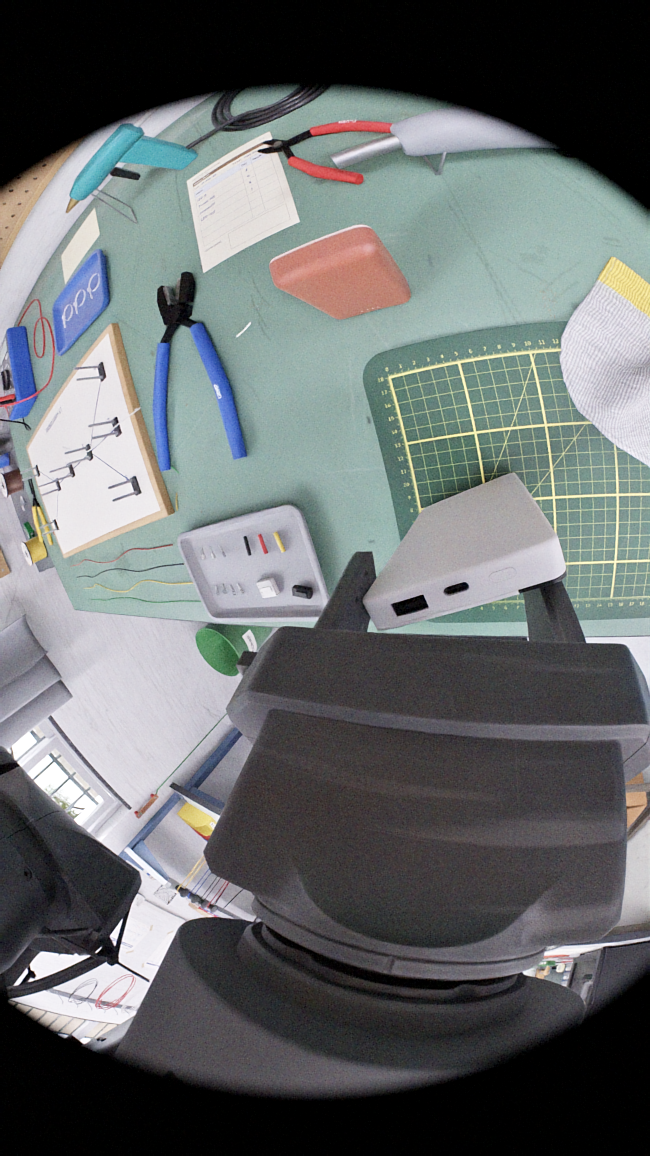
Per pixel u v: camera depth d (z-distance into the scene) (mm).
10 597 753
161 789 1198
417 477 224
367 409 219
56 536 552
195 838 1313
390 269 118
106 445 351
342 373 213
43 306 300
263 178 130
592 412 138
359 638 80
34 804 105
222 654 1478
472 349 162
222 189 144
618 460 146
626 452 141
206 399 273
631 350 103
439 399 190
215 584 383
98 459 371
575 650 59
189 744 1364
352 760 59
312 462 260
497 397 171
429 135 54
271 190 137
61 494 467
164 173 136
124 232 194
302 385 230
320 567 306
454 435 198
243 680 91
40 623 843
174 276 214
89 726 965
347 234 94
